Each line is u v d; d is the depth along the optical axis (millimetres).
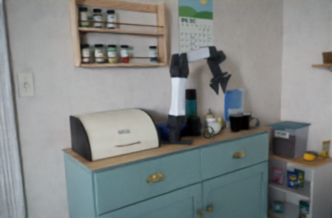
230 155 1641
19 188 1398
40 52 1410
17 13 1335
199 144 1497
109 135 1330
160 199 1385
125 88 1692
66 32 1470
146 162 1317
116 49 1635
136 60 1714
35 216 1476
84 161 1273
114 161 1258
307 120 2416
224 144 1603
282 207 2415
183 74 1484
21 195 1407
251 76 2328
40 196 1480
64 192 1550
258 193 1841
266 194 1881
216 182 1597
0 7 1276
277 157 2296
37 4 1379
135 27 1689
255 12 2275
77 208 1404
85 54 1481
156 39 1779
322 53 2121
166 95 1866
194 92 1803
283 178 2518
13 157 1375
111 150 1318
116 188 1242
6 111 1338
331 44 2192
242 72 2261
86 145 1274
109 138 1324
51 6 1416
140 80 1744
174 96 1513
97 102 1602
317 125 2351
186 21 1891
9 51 1333
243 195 1756
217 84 1728
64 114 1506
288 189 2288
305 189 2276
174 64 1519
